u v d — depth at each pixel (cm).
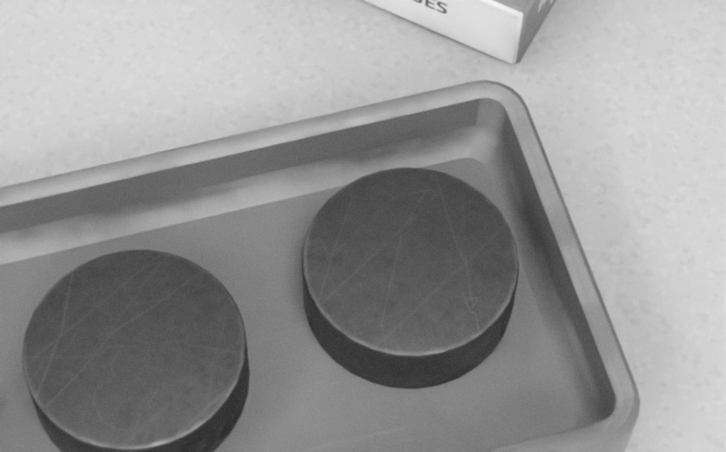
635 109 34.2
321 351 31.0
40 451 30.0
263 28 35.1
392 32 35.0
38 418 30.3
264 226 32.3
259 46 34.8
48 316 29.8
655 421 30.9
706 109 34.2
